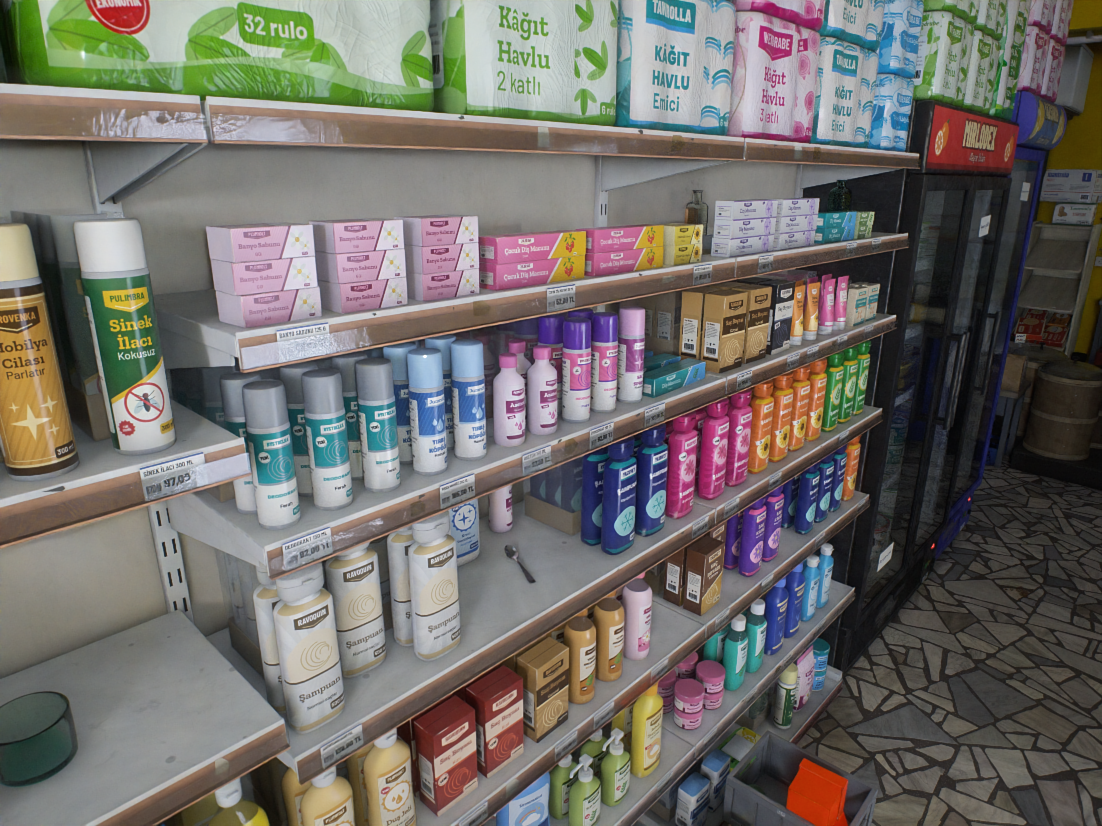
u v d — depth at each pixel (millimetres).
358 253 826
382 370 886
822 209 2261
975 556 3528
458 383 1001
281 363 749
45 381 628
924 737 2376
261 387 787
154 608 1061
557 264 1072
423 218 886
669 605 1723
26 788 750
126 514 1004
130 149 771
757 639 1979
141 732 831
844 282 1916
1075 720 2441
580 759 1485
